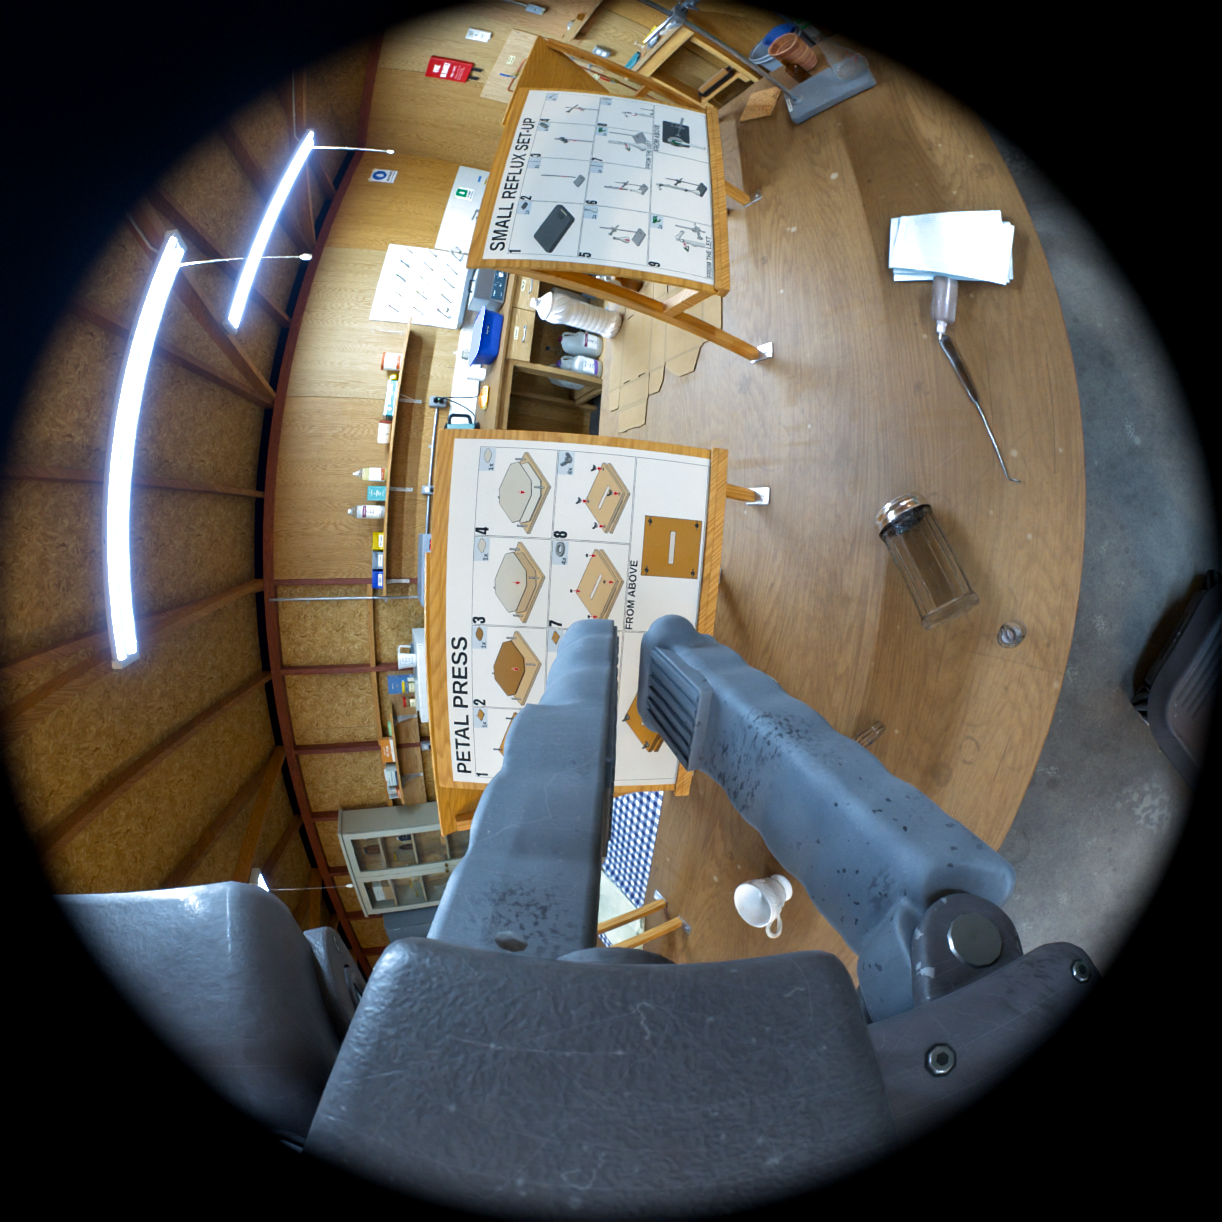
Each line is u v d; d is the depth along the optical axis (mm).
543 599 470
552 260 399
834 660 547
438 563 449
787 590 621
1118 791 471
